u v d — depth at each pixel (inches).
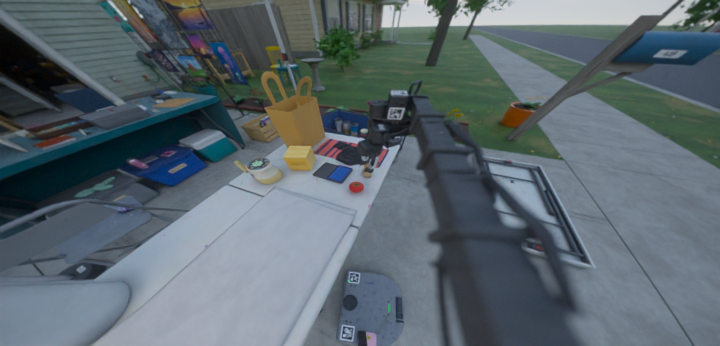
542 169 60.28
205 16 59.45
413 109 12.13
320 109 111.50
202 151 65.22
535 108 82.53
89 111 48.53
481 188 5.48
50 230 21.45
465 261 3.84
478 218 4.64
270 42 183.74
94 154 54.85
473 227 4.13
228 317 13.28
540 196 52.40
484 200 5.11
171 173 58.78
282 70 147.62
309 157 25.81
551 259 3.41
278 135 87.14
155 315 13.34
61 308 10.74
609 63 47.93
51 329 10.08
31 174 45.74
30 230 20.07
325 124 67.33
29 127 41.80
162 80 157.58
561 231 43.43
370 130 14.66
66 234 22.82
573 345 2.67
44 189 48.33
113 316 13.00
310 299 14.30
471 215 4.72
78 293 11.96
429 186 6.97
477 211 4.82
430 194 6.77
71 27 107.89
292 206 21.59
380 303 29.64
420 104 11.64
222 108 64.21
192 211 21.64
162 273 16.03
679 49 40.65
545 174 58.28
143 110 45.25
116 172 51.95
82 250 27.67
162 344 11.92
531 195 52.82
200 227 19.84
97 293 12.84
